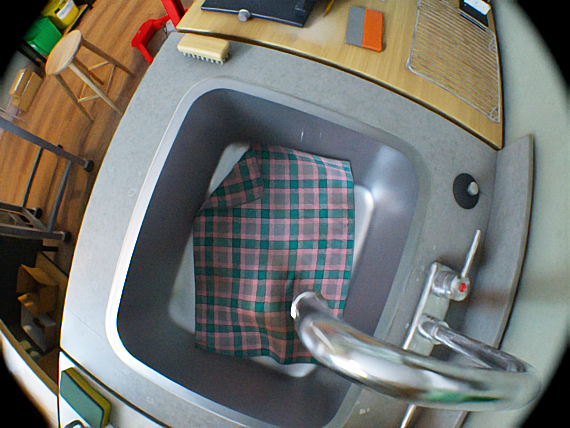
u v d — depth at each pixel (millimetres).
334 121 376
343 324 113
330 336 108
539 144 275
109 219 374
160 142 384
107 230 372
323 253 539
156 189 380
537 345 189
